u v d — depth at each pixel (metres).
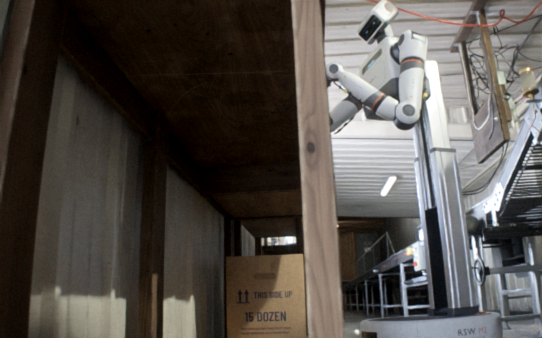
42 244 0.736
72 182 0.854
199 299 1.768
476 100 3.366
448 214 1.676
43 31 0.647
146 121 1.152
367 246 17.127
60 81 0.822
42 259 0.733
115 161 1.036
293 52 0.955
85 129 0.912
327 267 0.475
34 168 0.616
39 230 0.731
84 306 0.864
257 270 1.768
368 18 1.897
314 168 0.507
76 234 0.850
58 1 0.691
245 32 0.877
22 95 0.593
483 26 2.963
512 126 2.900
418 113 1.531
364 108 1.945
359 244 17.179
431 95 1.837
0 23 0.621
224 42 0.909
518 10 3.180
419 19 3.314
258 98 1.167
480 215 2.861
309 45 0.553
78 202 0.867
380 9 1.864
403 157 5.487
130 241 1.128
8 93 0.580
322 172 0.505
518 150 2.262
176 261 1.500
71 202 0.846
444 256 1.641
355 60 3.914
